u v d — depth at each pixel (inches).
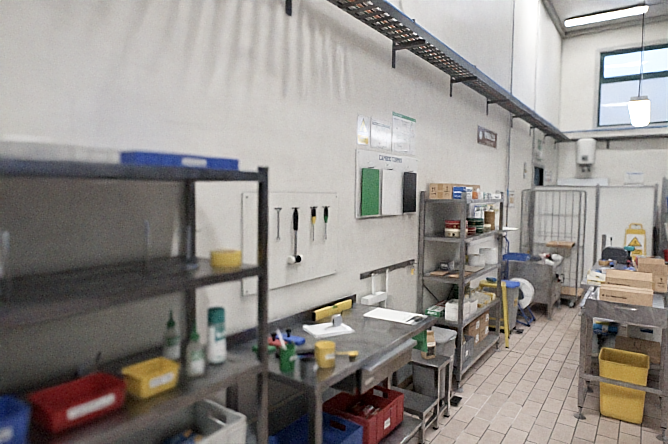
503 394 143.28
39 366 57.17
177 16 71.56
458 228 146.64
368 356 78.92
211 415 80.70
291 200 95.58
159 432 67.21
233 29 81.18
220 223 80.57
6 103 53.07
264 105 88.50
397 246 138.83
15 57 53.62
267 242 64.64
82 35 59.80
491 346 188.08
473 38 189.09
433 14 154.01
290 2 93.18
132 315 67.35
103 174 44.74
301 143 98.41
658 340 162.91
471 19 186.05
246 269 61.43
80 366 57.27
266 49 88.31
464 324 145.85
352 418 91.97
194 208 73.79
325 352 73.13
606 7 317.10
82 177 60.02
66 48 58.24
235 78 82.06
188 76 73.73
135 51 66.01
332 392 112.09
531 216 288.47
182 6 72.24
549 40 326.39
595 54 356.78
